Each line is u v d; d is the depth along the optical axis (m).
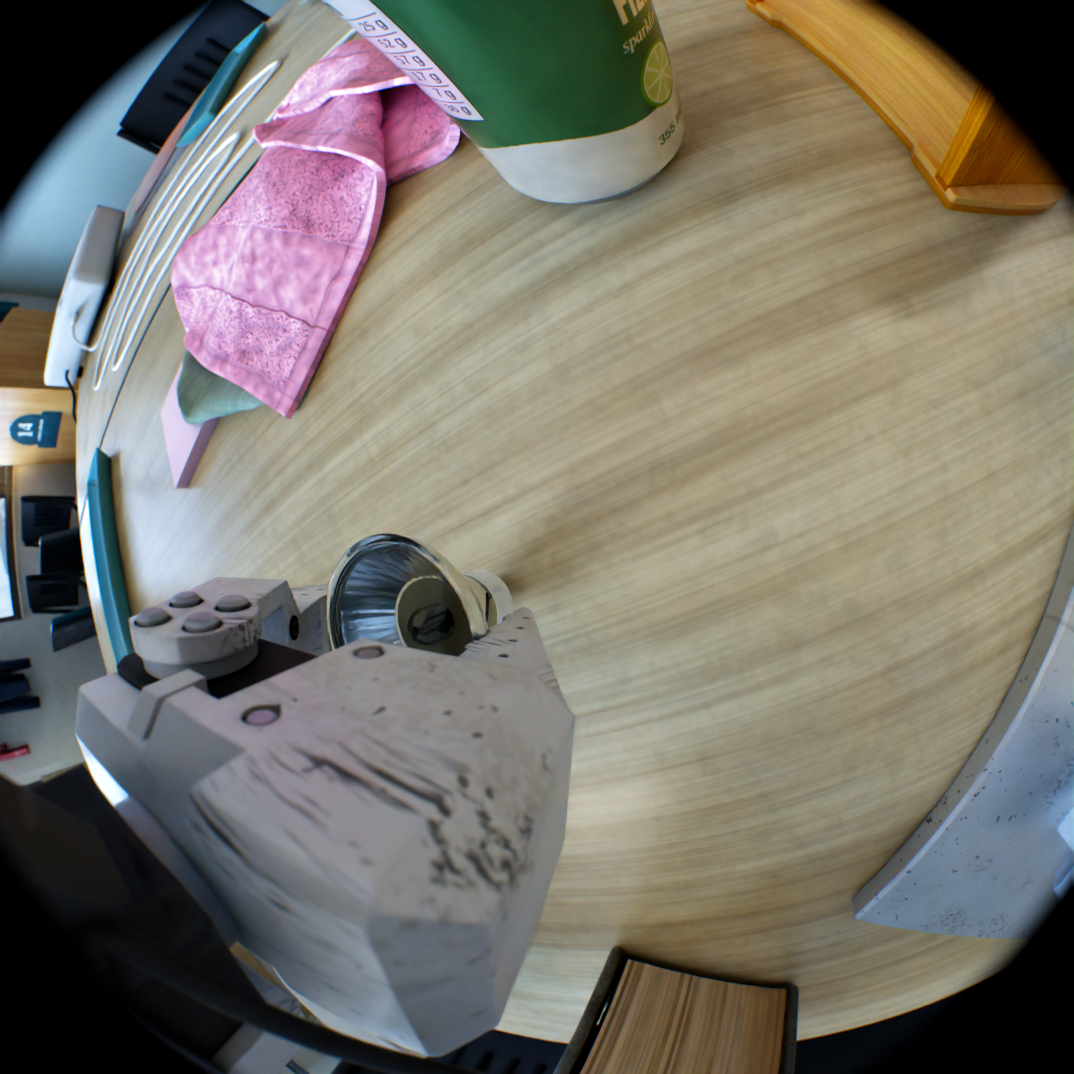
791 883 0.108
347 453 0.167
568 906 0.145
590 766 0.136
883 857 0.095
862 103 0.073
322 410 0.172
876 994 0.085
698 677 0.120
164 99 0.386
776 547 0.109
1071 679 0.058
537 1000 0.161
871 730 0.099
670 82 0.071
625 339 0.121
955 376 0.082
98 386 0.388
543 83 0.061
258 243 0.157
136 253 0.348
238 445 0.203
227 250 0.169
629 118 0.075
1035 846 0.056
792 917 0.108
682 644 0.121
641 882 0.131
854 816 0.100
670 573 0.121
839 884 0.101
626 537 0.126
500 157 0.094
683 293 0.112
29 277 0.936
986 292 0.072
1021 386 0.071
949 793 0.083
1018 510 0.076
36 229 0.750
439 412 0.147
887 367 0.091
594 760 0.135
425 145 0.138
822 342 0.098
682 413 0.116
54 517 1.087
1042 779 0.060
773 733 0.112
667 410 0.118
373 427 0.160
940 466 0.088
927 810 0.089
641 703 0.127
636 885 0.132
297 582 0.186
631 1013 0.099
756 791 0.114
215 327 0.180
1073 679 0.058
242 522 0.205
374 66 0.125
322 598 0.107
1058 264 0.053
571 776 0.139
